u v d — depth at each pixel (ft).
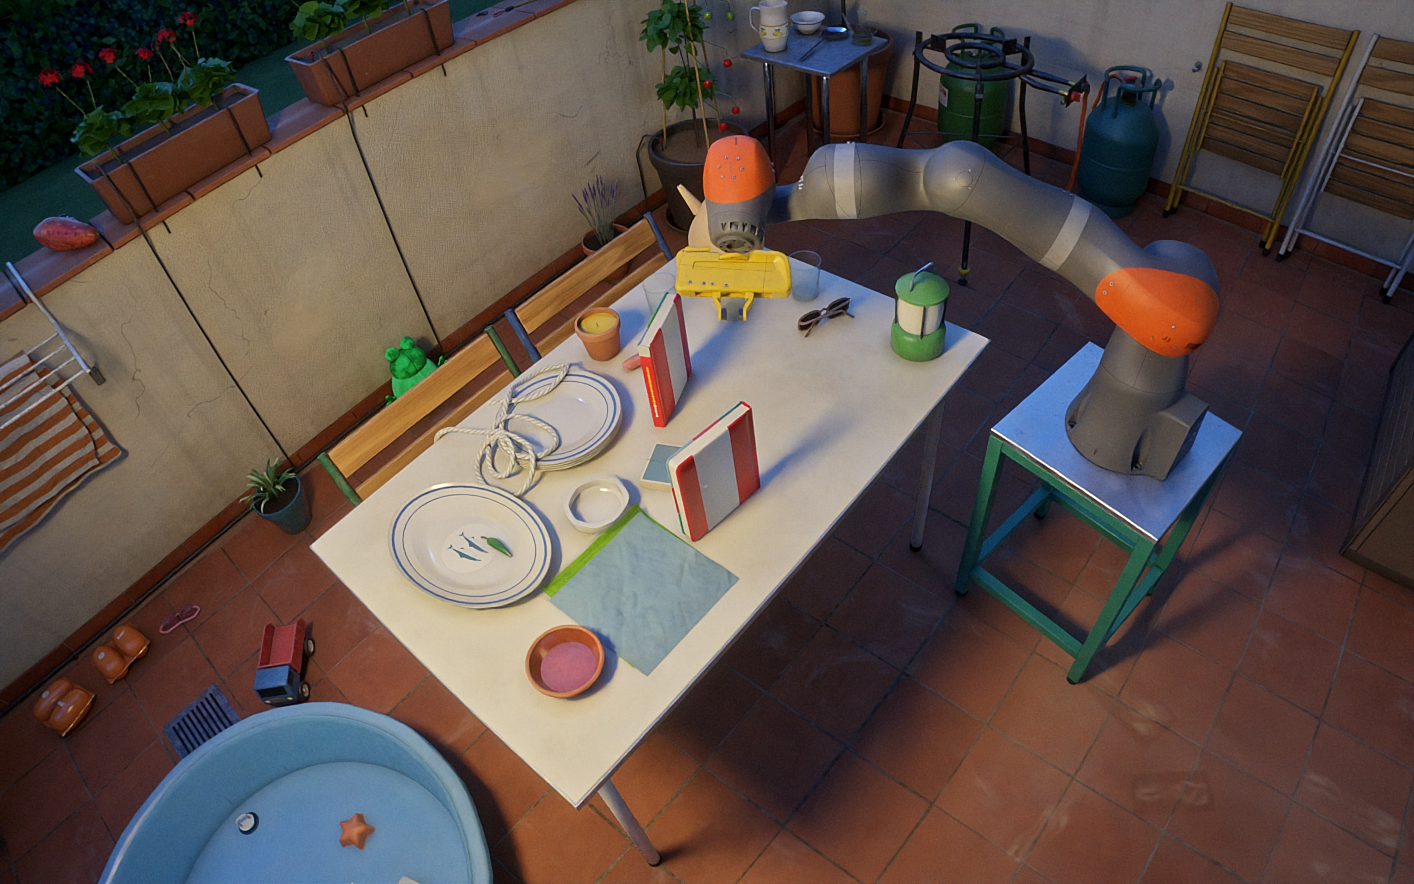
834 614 6.904
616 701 3.983
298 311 7.836
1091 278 4.270
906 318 5.160
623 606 4.334
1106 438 4.949
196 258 6.728
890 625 6.777
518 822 5.932
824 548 7.360
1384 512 6.060
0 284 5.828
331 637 7.184
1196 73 9.221
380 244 8.261
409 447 5.340
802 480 4.798
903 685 6.404
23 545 6.440
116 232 6.119
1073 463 5.099
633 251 6.325
